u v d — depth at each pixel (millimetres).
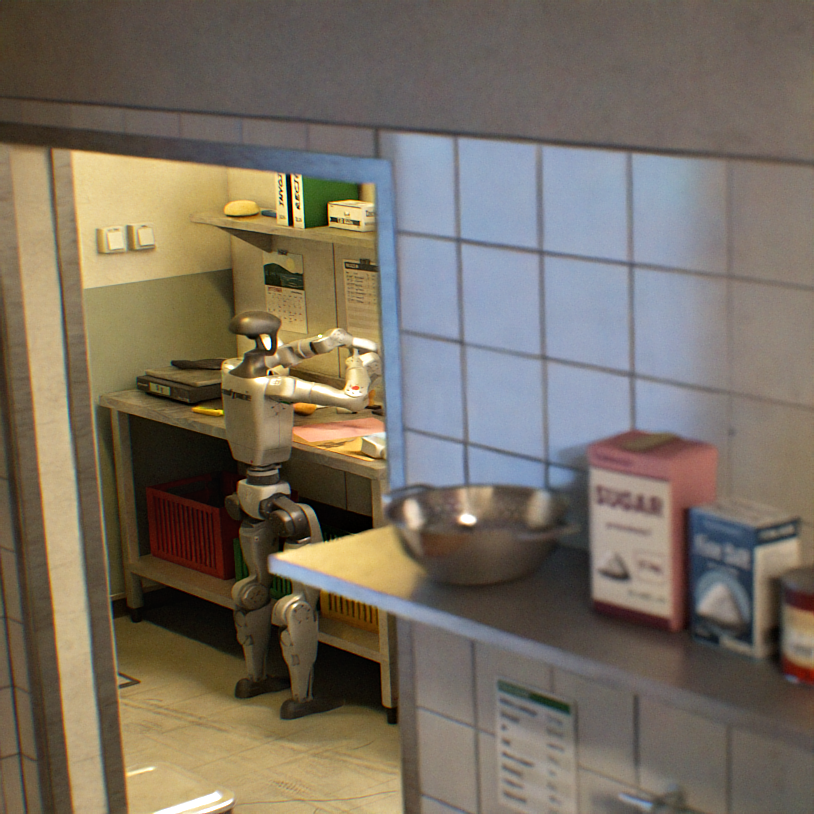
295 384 5768
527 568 2452
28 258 3535
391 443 2826
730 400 2367
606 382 2505
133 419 6868
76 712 3768
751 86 2255
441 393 2731
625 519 2274
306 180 6266
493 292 2618
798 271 2256
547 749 2721
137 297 6792
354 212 6206
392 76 2678
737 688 2106
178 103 3033
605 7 2386
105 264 6687
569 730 2682
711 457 2265
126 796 3873
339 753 5759
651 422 2465
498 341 2630
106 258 6686
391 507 2515
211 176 6899
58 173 3540
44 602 3677
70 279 3594
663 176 2370
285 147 2863
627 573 2290
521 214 2551
